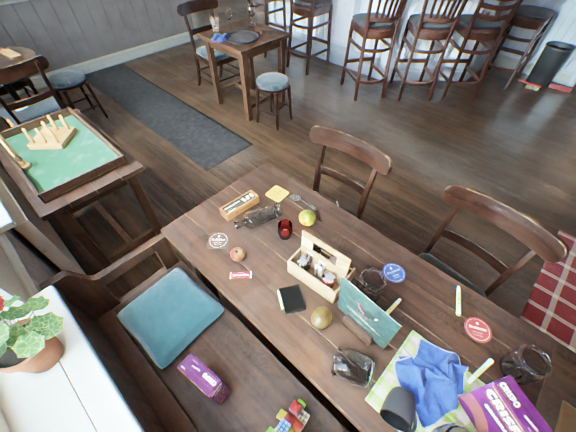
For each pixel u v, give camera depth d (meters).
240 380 1.228
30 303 0.759
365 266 1.249
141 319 1.285
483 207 1.339
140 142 3.079
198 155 2.940
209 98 3.685
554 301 1.955
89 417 0.778
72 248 2.211
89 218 2.403
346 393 0.944
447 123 3.351
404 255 1.286
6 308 0.914
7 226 1.201
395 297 1.159
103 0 3.836
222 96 3.720
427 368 0.967
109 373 0.939
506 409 0.744
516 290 2.011
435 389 0.946
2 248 1.159
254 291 1.171
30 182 1.527
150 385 1.214
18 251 1.332
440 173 2.791
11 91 2.770
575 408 1.564
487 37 3.163
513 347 1.039
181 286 1.388
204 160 2.890
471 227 2.367
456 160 2.920
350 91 3.827
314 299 1.151
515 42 4.094
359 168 2.831
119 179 1.648
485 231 2.342
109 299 1.389
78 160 1.718
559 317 1.885
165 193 2.595
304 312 1.117
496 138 3.167
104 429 0.757
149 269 2.099
